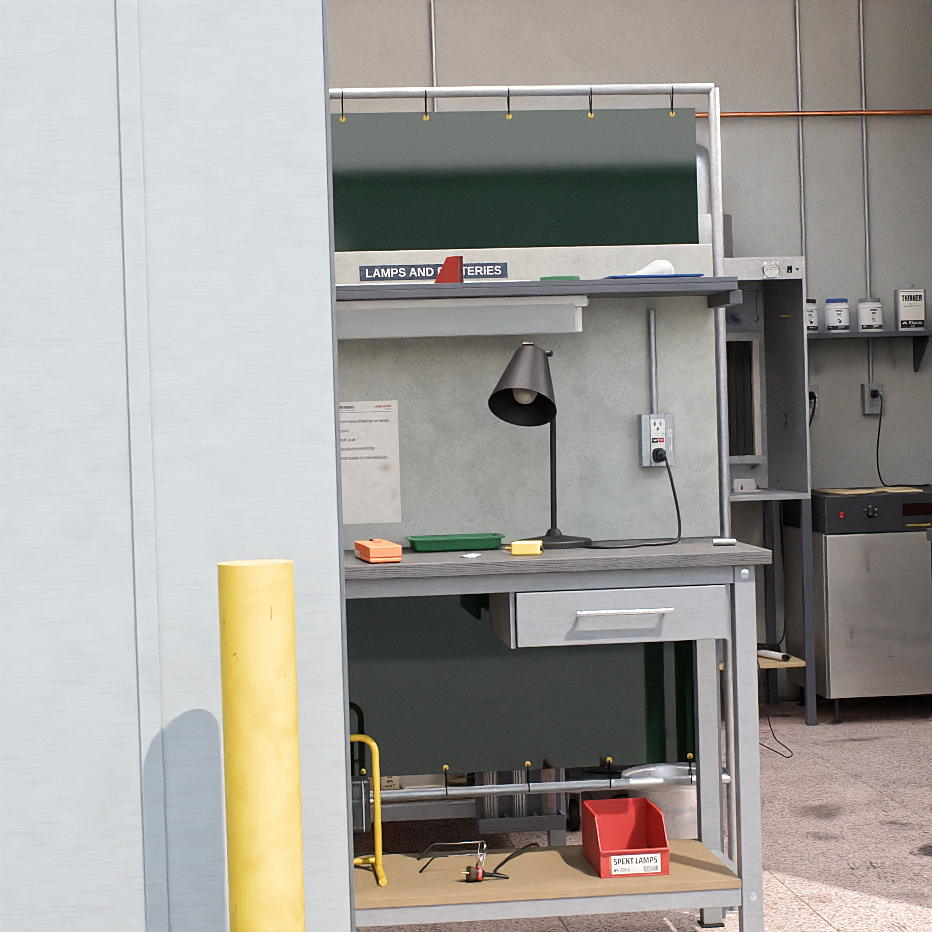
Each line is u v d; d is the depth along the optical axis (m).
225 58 3.382
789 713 8.184
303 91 3.396
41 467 3.366
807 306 8.286
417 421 4.874
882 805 6.303
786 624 8.401
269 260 3.397
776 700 8.430
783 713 8.189
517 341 4.894
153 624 3.383
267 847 3.121
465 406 4.885
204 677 3.401
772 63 8.419
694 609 4.493
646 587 4.839
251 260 3.394
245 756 3.120
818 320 8.461
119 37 3.357
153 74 3.371
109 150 3.366
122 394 3.377
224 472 3.397
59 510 3.371
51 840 3.381
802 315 7.841
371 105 8.257
